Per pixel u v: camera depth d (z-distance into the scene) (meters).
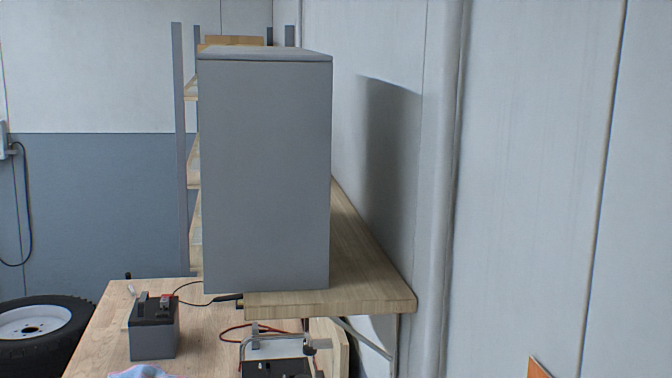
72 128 3.688
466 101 0.632
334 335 1.246
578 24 0.426
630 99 0.372
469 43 0.622
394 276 0.874
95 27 3.579
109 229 3.861
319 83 0.759
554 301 0.464
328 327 1.327
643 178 0.361
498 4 0.553
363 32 1.129
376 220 1.047
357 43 1.185
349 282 0.849
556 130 0.457
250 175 0.772
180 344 1.910
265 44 3.748
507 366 0.547
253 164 0.769
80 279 3.906
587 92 0.416
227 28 3.692
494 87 0.564
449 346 0.695
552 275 0.466
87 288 3.926
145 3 3.590
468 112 0.627
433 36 0.734
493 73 0.566
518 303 0.523
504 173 0.546
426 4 0.760
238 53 0.740
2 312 3.566
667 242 0.342
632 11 0.369
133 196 3.837
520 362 0.521
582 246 0.425
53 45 3.567
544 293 0.479
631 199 0.372
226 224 0.782
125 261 3.924
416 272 0.818
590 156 0.414
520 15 0.511
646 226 0.359
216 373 1.754
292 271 0.810
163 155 3.807
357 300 0.793
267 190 0.780
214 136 0.754
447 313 0.700
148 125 3.751
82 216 3.817
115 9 3.573
